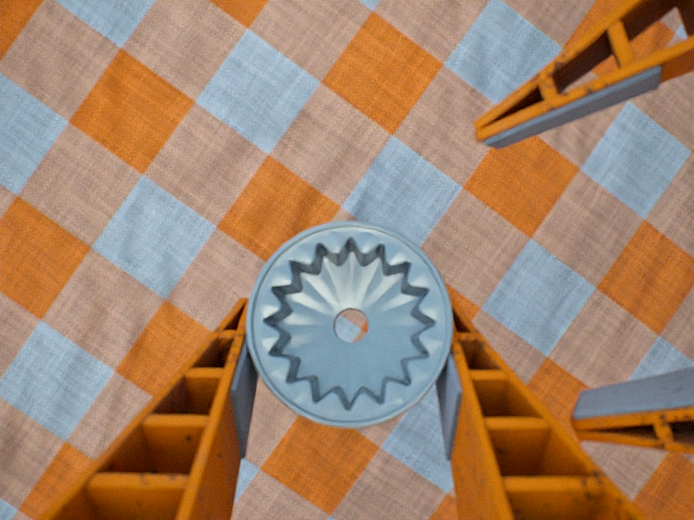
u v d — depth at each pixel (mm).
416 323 138
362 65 200
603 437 102
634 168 208
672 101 208
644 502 215
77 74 194
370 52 200
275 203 200
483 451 91
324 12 198
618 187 208
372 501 208
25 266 196
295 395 116
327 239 121
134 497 85
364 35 199
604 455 213
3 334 197
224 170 199
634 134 207
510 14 202
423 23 200
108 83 195
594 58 104
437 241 205
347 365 136
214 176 199
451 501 210
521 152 205
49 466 200
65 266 197
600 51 102
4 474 199
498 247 206
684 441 95
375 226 120
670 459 214
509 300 207
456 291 206
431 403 207
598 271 209
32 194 195
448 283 206
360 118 201
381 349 137
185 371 109
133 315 199
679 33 206
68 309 198
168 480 85
